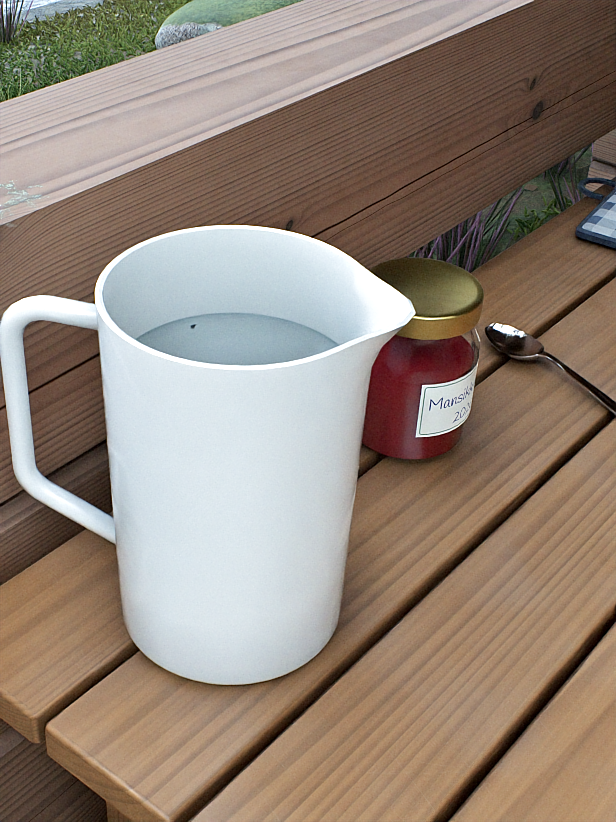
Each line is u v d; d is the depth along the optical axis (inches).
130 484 20.08
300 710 22.18
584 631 23.72
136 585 21.49
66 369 24.94
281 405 18.33
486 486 27.20
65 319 20.19
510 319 33.14
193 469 19.01
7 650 22.55
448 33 31.75
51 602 23.60
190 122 26.17
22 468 22.24
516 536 25.88
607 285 34.95
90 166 24.13
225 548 19.92
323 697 22.02
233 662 21.61
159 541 20.28
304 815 19.99
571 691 22.45
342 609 23.85
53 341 24.28
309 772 20.68
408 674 22.58
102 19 196.96
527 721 22.39
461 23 32.46
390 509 26.38
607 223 37.14
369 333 18.72
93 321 20.14
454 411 27.08
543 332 33.28
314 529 20.38
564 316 34.07
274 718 21.62
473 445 28.41
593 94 40.28
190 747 20.97
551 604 24.27
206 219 26.60
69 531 27.24
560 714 22.00
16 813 30.20
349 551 25.22
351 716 21.70
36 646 22.66
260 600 20.76
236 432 18.48
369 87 29.58
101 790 20.84
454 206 35.65
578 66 38.49
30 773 29.97
